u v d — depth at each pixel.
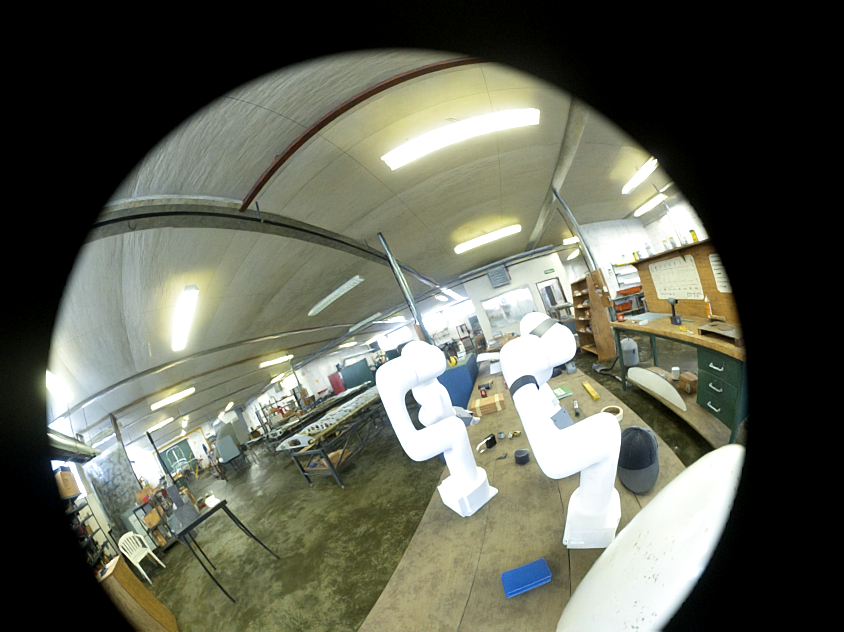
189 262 1.185
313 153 0.838
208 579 1.171
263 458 6.495
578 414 0.705
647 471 0.270
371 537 1.607
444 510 0.618
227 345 3.843
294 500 2.754
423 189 1.801
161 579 0.902
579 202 1.982
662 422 0.893
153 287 1.012
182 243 0.904
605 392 0.721
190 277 1.384
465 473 0.566
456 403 2.069
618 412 0.544
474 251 4.577
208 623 0.574
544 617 0.177
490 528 0.468
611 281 3.320
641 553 0.063
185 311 1.610
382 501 2.097
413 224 2.649
